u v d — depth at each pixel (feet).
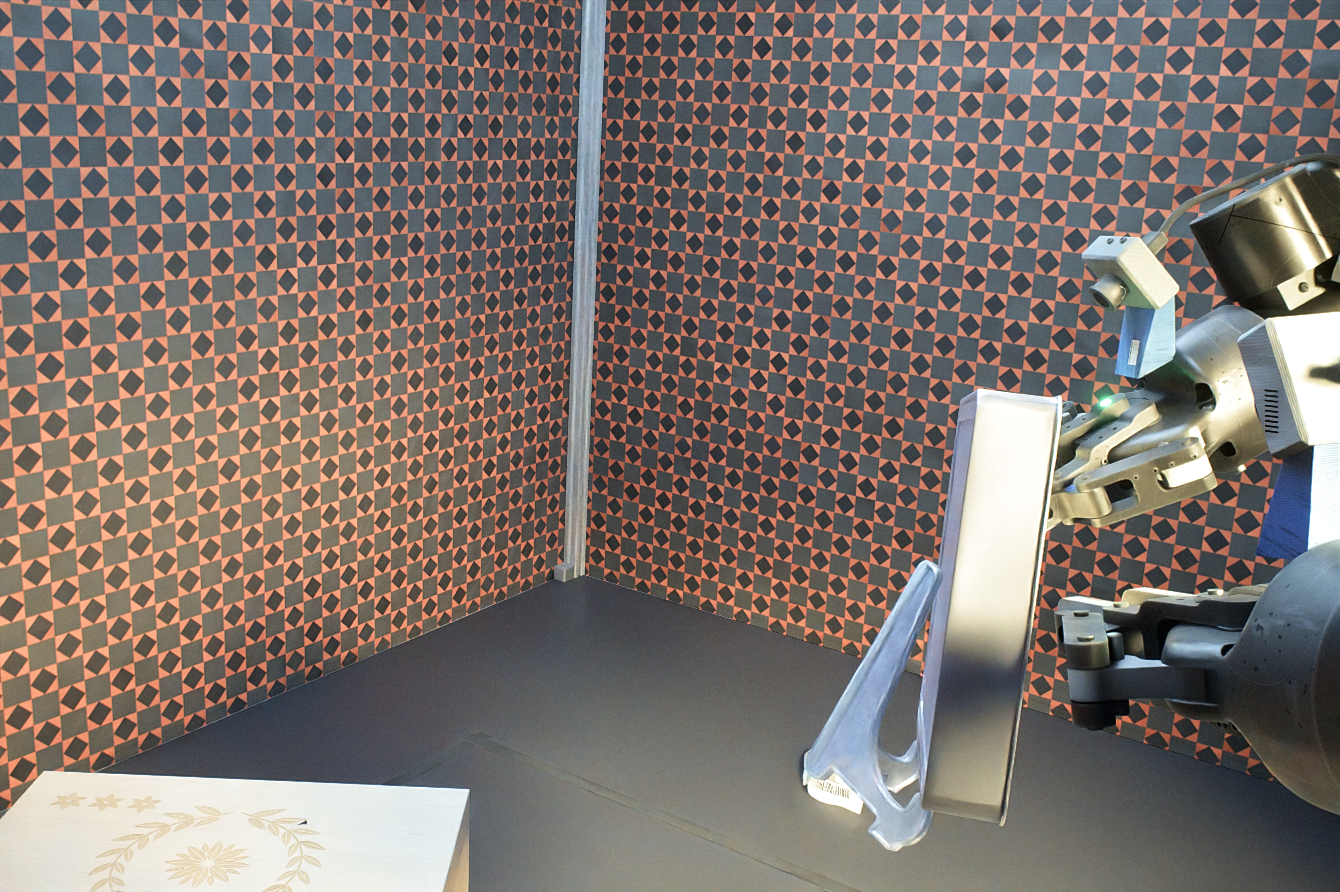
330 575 4.357
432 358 4.566
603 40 4.915
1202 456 2.005
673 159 4.849
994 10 4.092
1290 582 1.136
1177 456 2.007
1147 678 1.230
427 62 4.293
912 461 4.526
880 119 4.367
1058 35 3.997
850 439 4.646
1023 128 4.107
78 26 3.298
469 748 3.981
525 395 5.023
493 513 4.995
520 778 3.826
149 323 3.621
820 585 4.824
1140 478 2.031
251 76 3.746
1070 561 4.274
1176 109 3.847
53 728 3.606
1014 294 4.219
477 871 3.364
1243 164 3.773
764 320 4.755
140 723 3.840
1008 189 4.168
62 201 3.348
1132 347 2.182
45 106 3.266
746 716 4.282
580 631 4.883
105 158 3.424
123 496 3.653
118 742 3.789
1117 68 3.919
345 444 4.304
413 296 4.436
